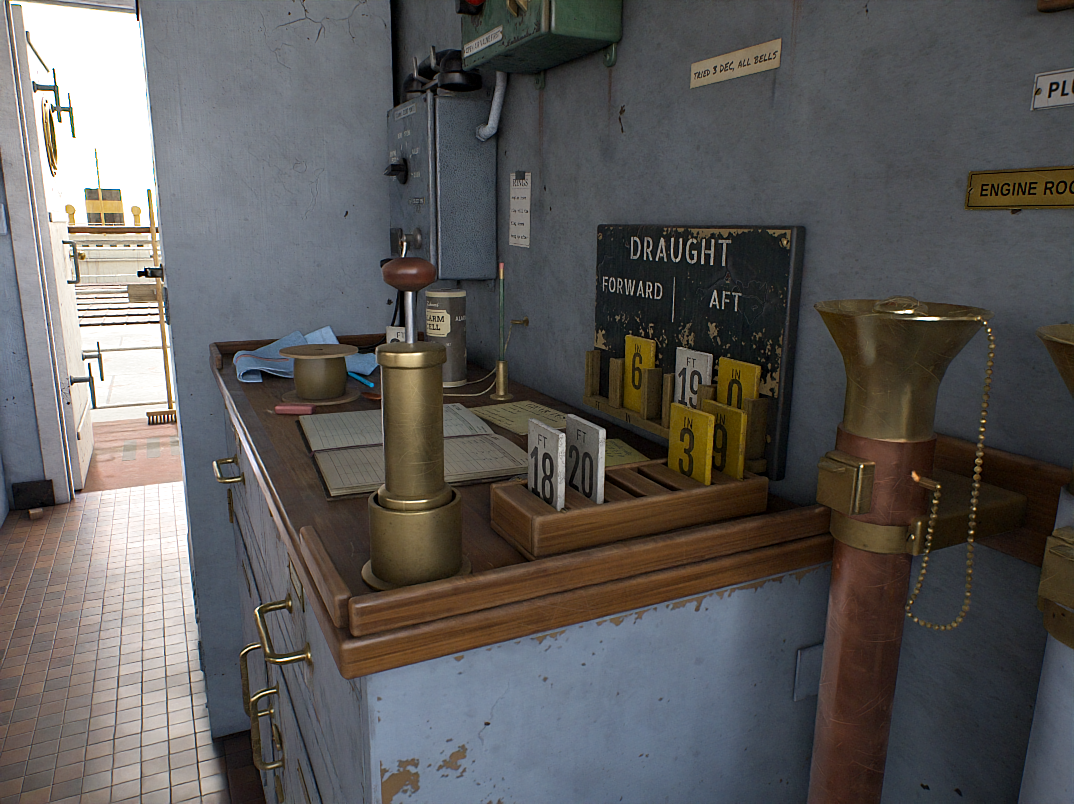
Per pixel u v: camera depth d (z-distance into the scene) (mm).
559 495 586
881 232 609
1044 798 389
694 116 800
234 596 1708
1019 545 519
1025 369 517
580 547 585
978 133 531
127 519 3036
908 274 590
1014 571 536
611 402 932
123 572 2578
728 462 673
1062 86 478
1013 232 515
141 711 1848
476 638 508
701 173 799
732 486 641
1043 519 503
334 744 636
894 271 601
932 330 425
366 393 1119
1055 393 500
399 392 513
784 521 616
